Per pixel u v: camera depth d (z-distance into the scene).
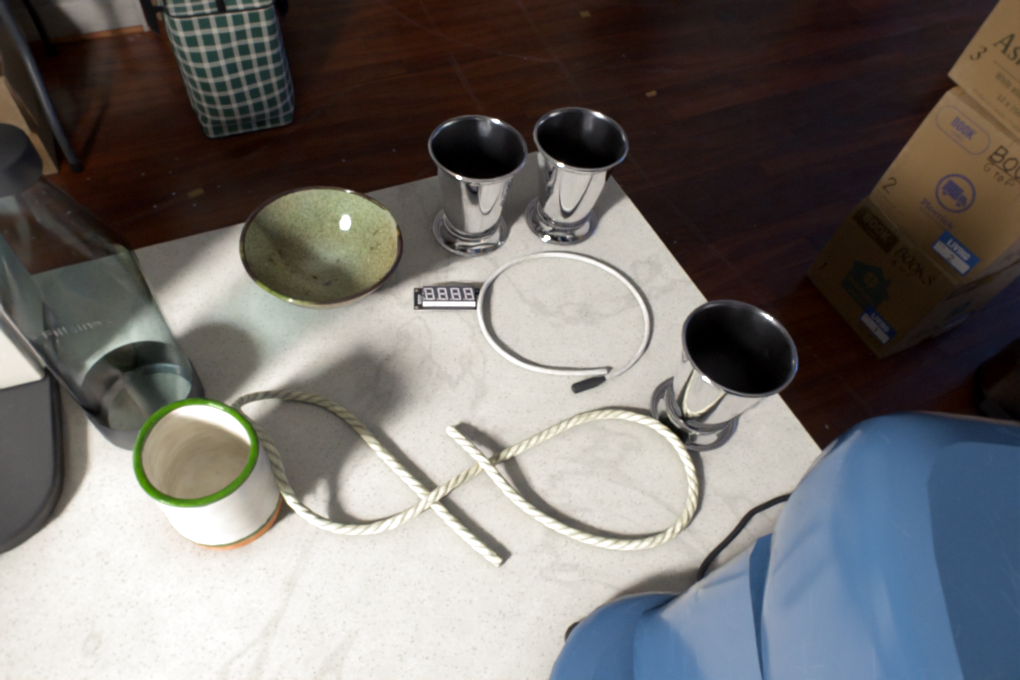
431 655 0.512
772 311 1.920
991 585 0.221
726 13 2.764
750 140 2.330
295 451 0.591
